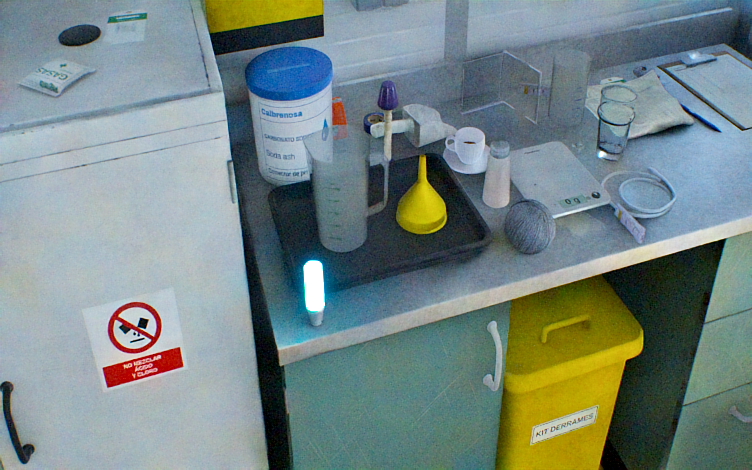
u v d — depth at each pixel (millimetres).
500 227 1417
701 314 1579
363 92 1715
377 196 1498
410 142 1660
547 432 1754
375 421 1381
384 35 1686
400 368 1339
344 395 1324
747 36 1978
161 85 1088
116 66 1140
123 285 1159
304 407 1305
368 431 1388
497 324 1369
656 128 1650
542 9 1790
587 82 1854
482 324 1356
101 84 1096
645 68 1864
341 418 1348
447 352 1359
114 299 1165
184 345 1250
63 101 1058
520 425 1707
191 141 1086
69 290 1132
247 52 1599
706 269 1539
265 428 2129
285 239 1355
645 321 1784
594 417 1788
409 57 1732
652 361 1780
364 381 1324
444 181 1523
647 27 1894
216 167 1118
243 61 1606
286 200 1487
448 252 1313
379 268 1285
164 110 1051
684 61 1903
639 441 1891
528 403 1674
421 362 1349
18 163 1018
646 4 1883
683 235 1387
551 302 1770
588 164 1574
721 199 1467
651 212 1437
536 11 1787
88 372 1212
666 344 1715
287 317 1246
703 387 1685
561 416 1742
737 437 1836
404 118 1662
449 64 1756
